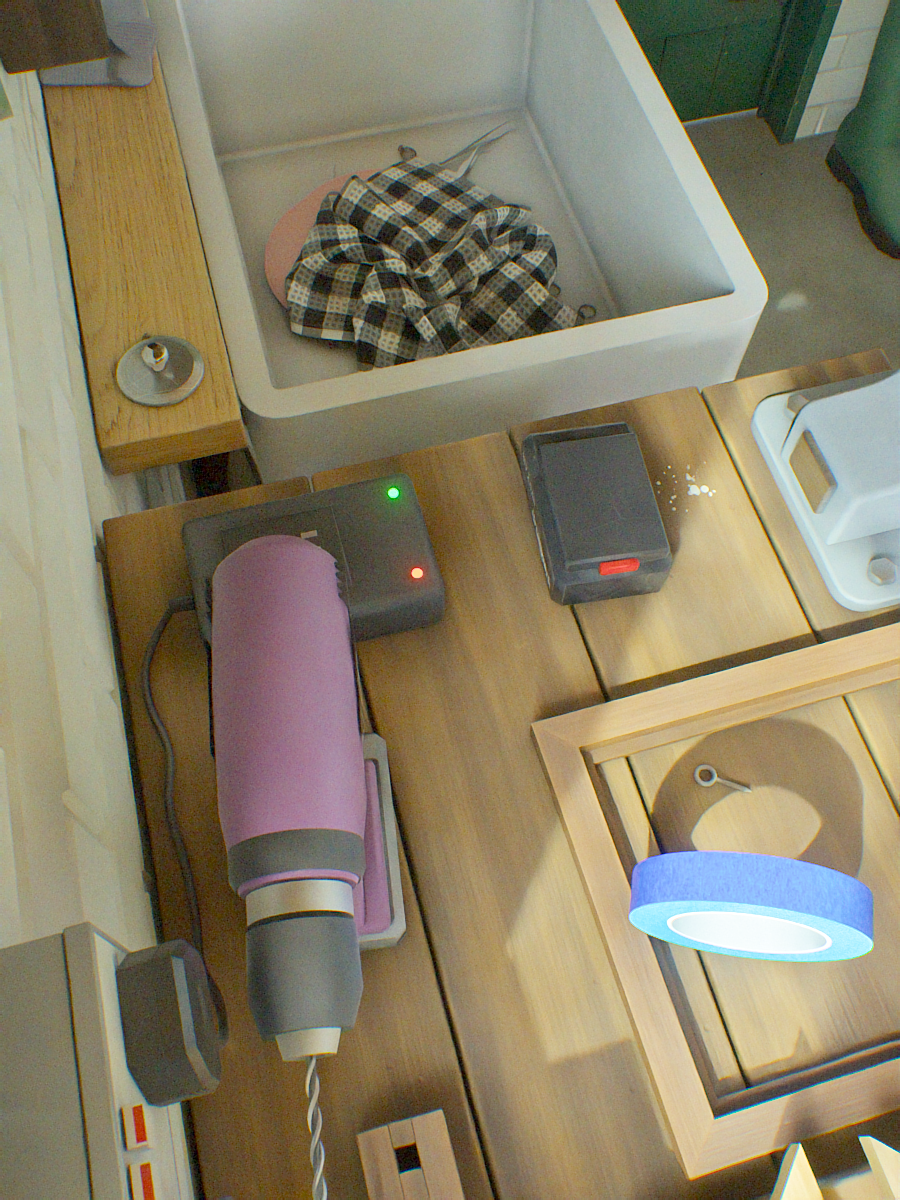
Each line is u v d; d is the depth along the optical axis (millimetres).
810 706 683
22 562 538
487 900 628
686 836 646
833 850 642
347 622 464
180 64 1051
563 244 1257
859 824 649
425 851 641
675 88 2128
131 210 950
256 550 455
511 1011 601
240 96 1254
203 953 604
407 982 608
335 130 1327
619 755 661
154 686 688
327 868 403
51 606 563
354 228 1230
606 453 706
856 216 2108
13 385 614
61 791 494
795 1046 594
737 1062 599
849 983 608
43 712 496
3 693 449
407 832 647
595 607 714
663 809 653
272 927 395
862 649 679
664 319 909
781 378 800
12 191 750
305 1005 383
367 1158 538
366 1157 538
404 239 1190
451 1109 579
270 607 442
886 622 710
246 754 417
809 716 680
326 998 385
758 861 520
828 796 657
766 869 518
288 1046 386
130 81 1018
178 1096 360
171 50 1060
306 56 1233
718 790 658
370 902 559
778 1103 563
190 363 865
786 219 2104
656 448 771
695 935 593
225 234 951
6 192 719
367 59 1257
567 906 627
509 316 1167
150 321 893
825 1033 597
